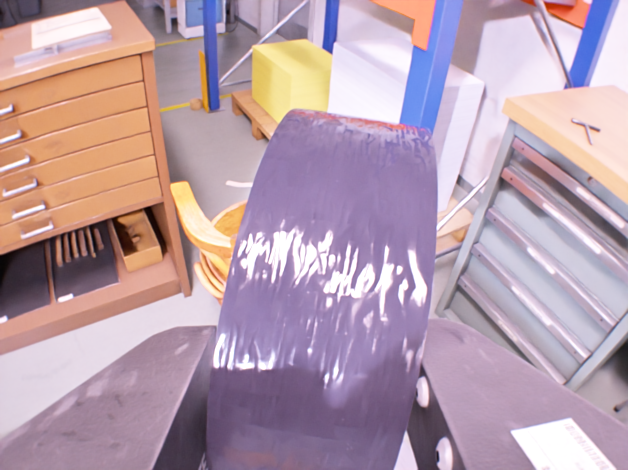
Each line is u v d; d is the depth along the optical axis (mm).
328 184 90
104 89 999
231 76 3146
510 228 1208
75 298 1433
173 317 1562
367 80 1560
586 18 1264
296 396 79
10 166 937
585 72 1358
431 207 88
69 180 1090
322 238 84
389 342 78
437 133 1550
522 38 1637
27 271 1494
